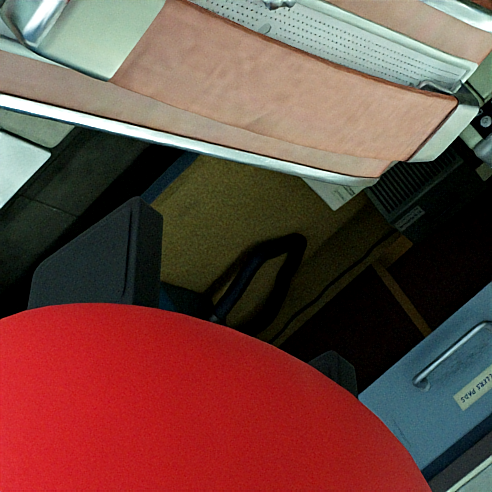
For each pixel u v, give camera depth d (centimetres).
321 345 221.7
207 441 10.7
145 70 19.3
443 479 132.8
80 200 191.9
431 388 139.2
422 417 139.0
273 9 21.2
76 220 195.3
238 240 186.1
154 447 10.5
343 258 207.1
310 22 22.4
